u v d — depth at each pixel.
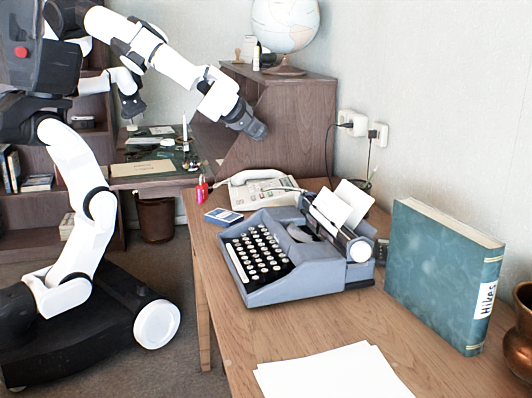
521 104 0.822
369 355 0.734
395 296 0.892
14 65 1.326
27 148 2.508
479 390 0.664
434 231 0.767
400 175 1.254
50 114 1.498
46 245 2.451
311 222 1.064
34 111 1.435
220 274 0.978
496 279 0.694
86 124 2.385
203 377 1.658
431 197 1.121
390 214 1.325
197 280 1.542
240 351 0.745
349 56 1.499
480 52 0.912
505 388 0.668
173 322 1.841
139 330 1.709
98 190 1.678
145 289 1.797
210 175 1.584
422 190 1.157
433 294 0.788
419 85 1.130
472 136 0.958
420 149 1.150
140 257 2.520
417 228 0.806
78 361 1.598
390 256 0.892
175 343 1.837
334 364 0.716
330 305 0.873
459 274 0.725
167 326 1.826
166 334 1.830
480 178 0.945
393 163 1.285
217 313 0.844
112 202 1.699
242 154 1.571
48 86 1.423
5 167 2.296
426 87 1.102
